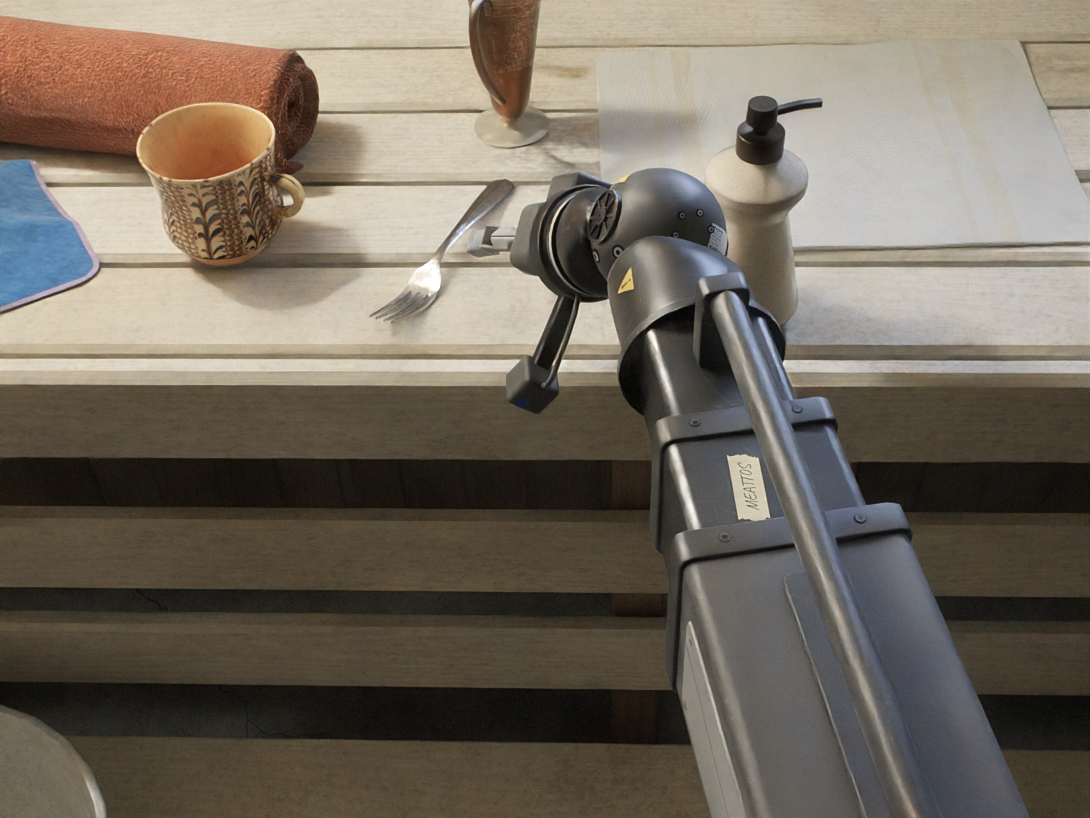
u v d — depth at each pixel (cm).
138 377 100.7
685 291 69.1
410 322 103.3
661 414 66.4
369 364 100.4
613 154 116.1
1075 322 101.1
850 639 50.0
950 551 110.9
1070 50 125.6
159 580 117.3
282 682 127.4
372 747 130.4
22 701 194.4
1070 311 101.9
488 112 121.2
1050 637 118.9
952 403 99.1
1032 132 116.7
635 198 74.8
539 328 102.4
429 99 123.5
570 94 123.3
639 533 110.7
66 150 119.9
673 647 60.4
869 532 56.8
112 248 110.4
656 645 121.3
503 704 191.7
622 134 118.4
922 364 98.6
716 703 53.1
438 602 203.9
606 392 99.5
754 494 59.6
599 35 129.9
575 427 102.2
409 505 199.4
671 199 74.5
